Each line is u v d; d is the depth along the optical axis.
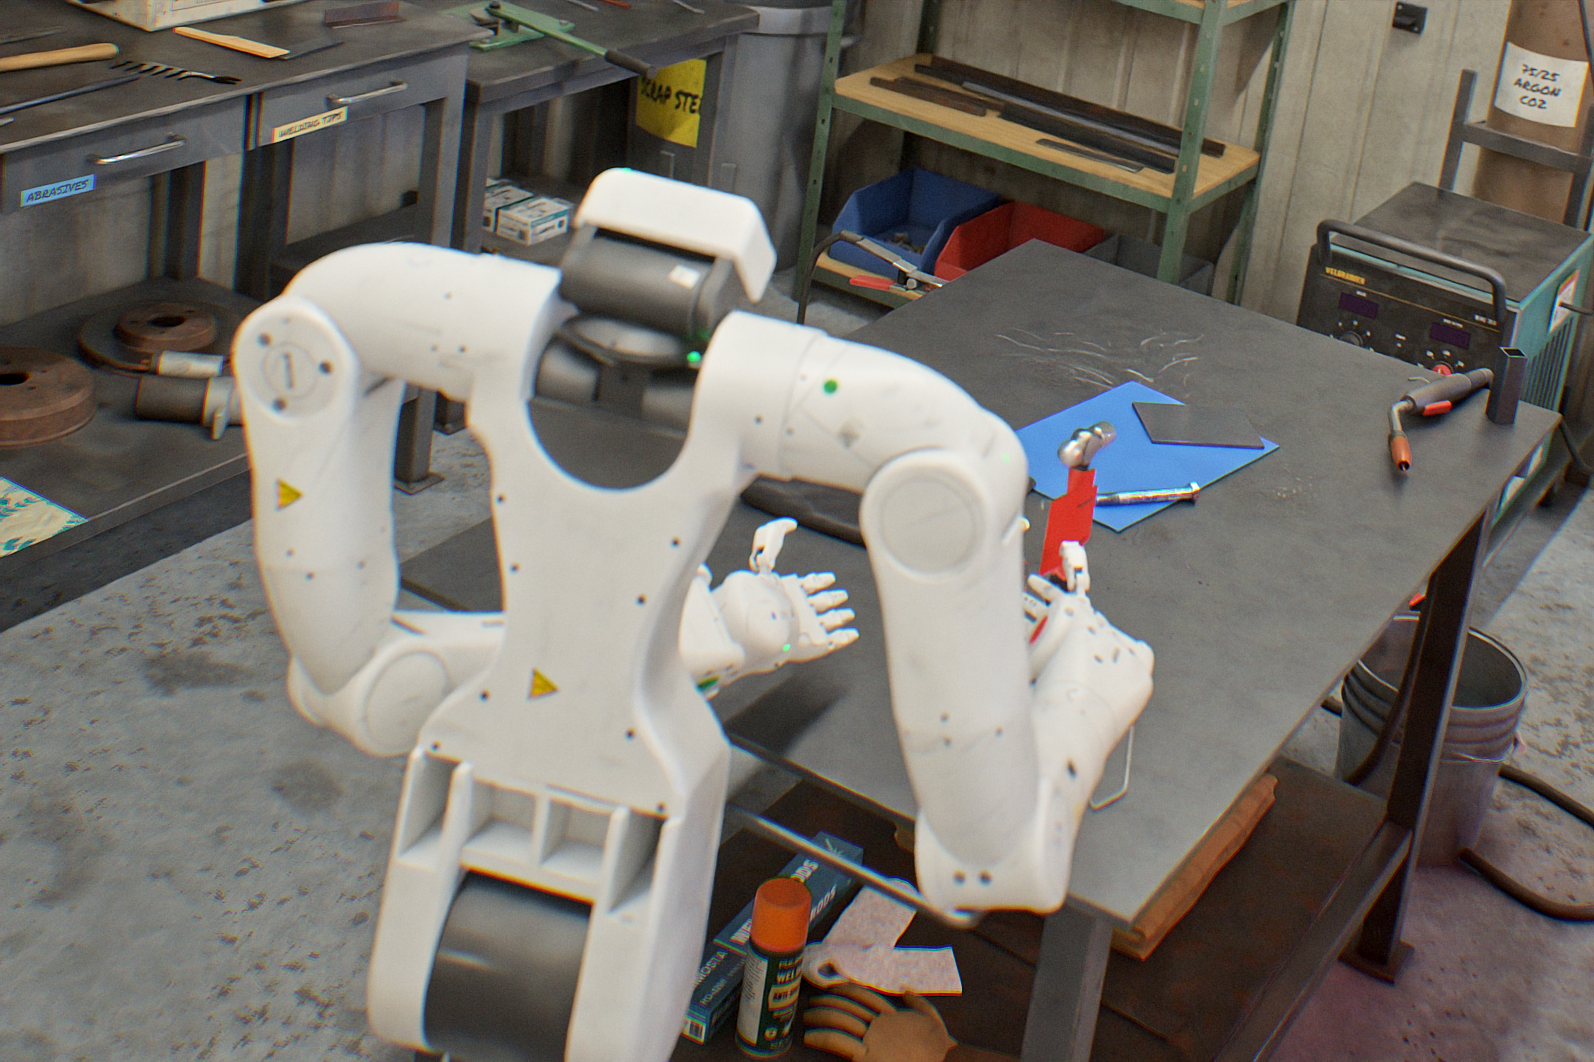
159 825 3.177
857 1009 2.620
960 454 1.490
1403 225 4.402
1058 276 3.349
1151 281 3.387
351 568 1.579
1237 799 2.119
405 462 4.208
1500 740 3.496
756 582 1.952
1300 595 2.510
